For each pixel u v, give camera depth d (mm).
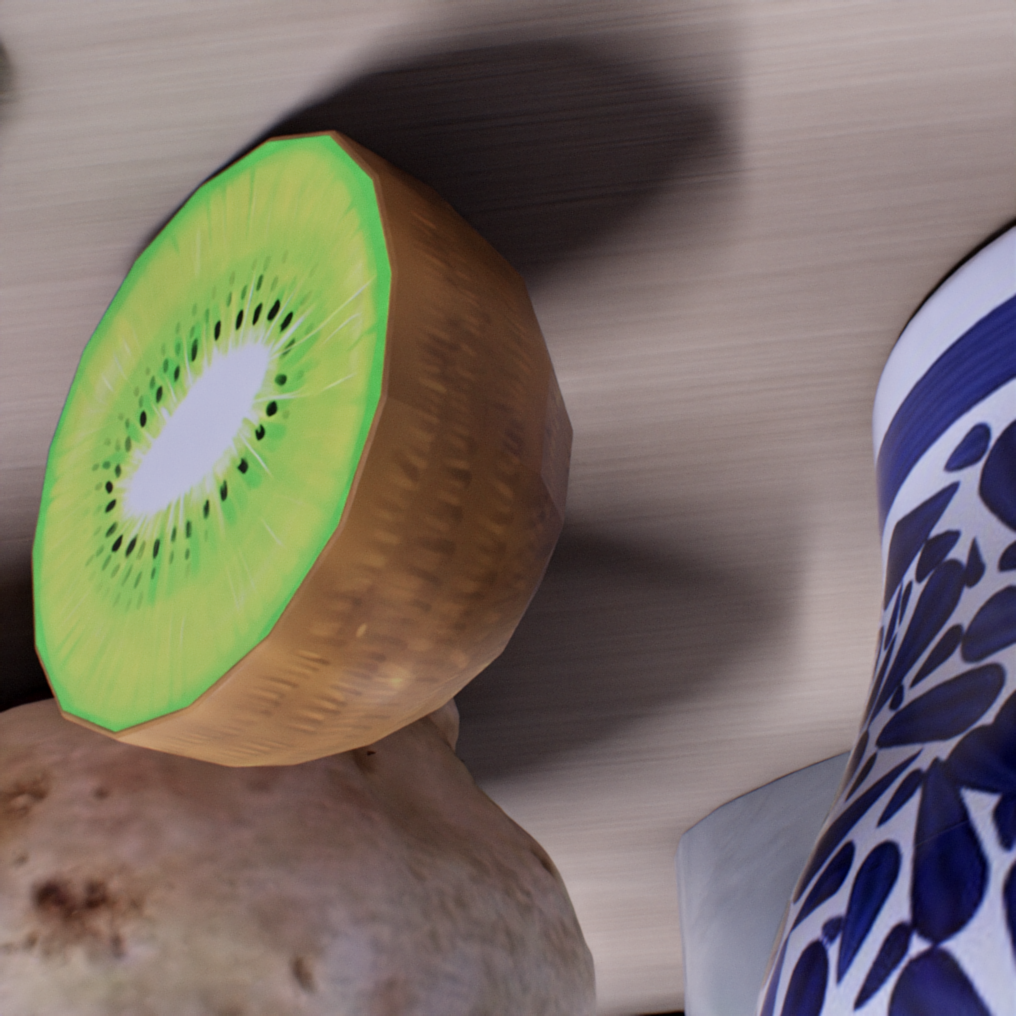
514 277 167
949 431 190
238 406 162
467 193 185
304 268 161
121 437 177
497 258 165
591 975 244
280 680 152
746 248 195
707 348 210
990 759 151
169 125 175
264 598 150
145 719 158
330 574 147
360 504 146
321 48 168
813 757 308
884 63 173
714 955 308
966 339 192
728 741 300
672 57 171
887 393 207
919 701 170
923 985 143
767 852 308
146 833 205
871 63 173
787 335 208
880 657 191
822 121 179
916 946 146
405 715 164
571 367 211
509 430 156
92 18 163
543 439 160
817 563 253
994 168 187
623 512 238
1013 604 166
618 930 375
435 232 159
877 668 191
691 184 186
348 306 154
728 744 301
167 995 198
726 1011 300
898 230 194
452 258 158
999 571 171
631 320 204
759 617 265
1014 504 175
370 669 154
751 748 303
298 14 164
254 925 202
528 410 159
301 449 153
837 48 171
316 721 158
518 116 176
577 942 240
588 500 235
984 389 187
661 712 290
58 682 171
